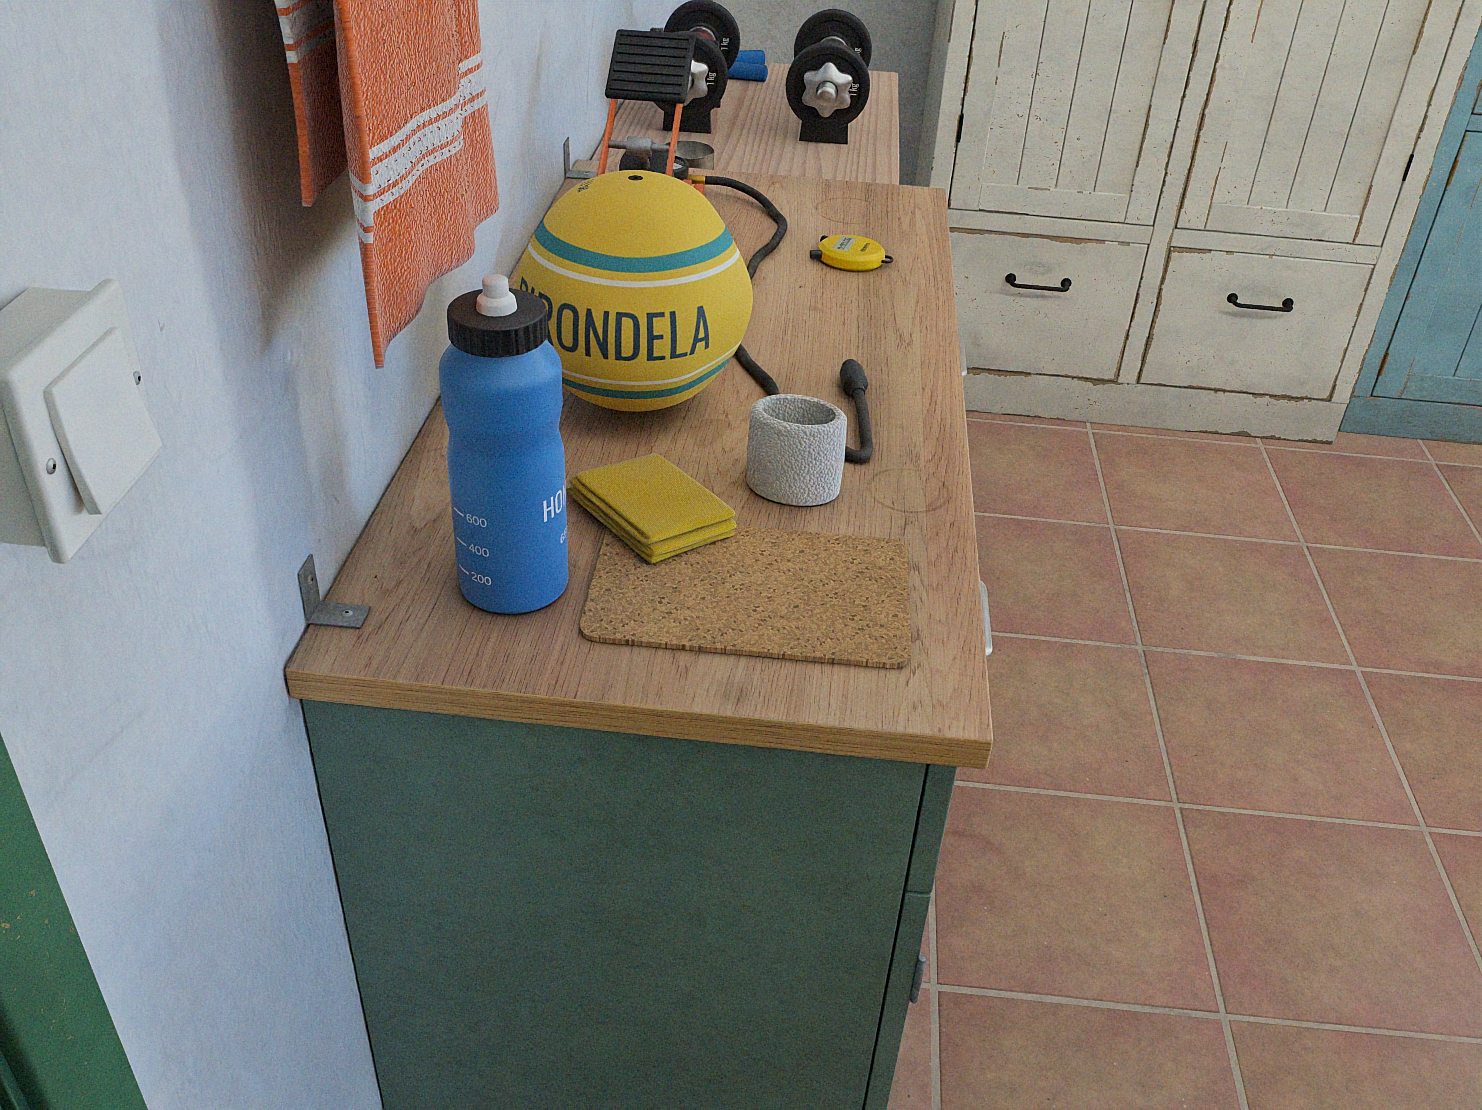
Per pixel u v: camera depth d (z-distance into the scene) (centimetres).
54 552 49.4
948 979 165.7
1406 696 213.9
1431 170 249.6
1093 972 167.5
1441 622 230.5
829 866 89.2
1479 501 263.7
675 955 96.4
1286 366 269.7
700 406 110.1
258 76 70.4
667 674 82.7
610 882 92.4
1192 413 278.1
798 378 114.8
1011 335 271.8
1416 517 257.7
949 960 168.1
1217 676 215.9
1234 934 173.3
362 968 101.1
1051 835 186.1
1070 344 271.6
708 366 102.0
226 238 68.6
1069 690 211.4
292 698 84.0
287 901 86.2
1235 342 267.7
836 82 163.3
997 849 183.6
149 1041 68.2
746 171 163.1
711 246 97.7
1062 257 261.0
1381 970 169.5
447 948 98.6
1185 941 172.0
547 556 84.9
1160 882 180.0
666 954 96.4
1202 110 241.9
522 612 86.3
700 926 94.2
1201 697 211.4
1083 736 202.9
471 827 90.5
